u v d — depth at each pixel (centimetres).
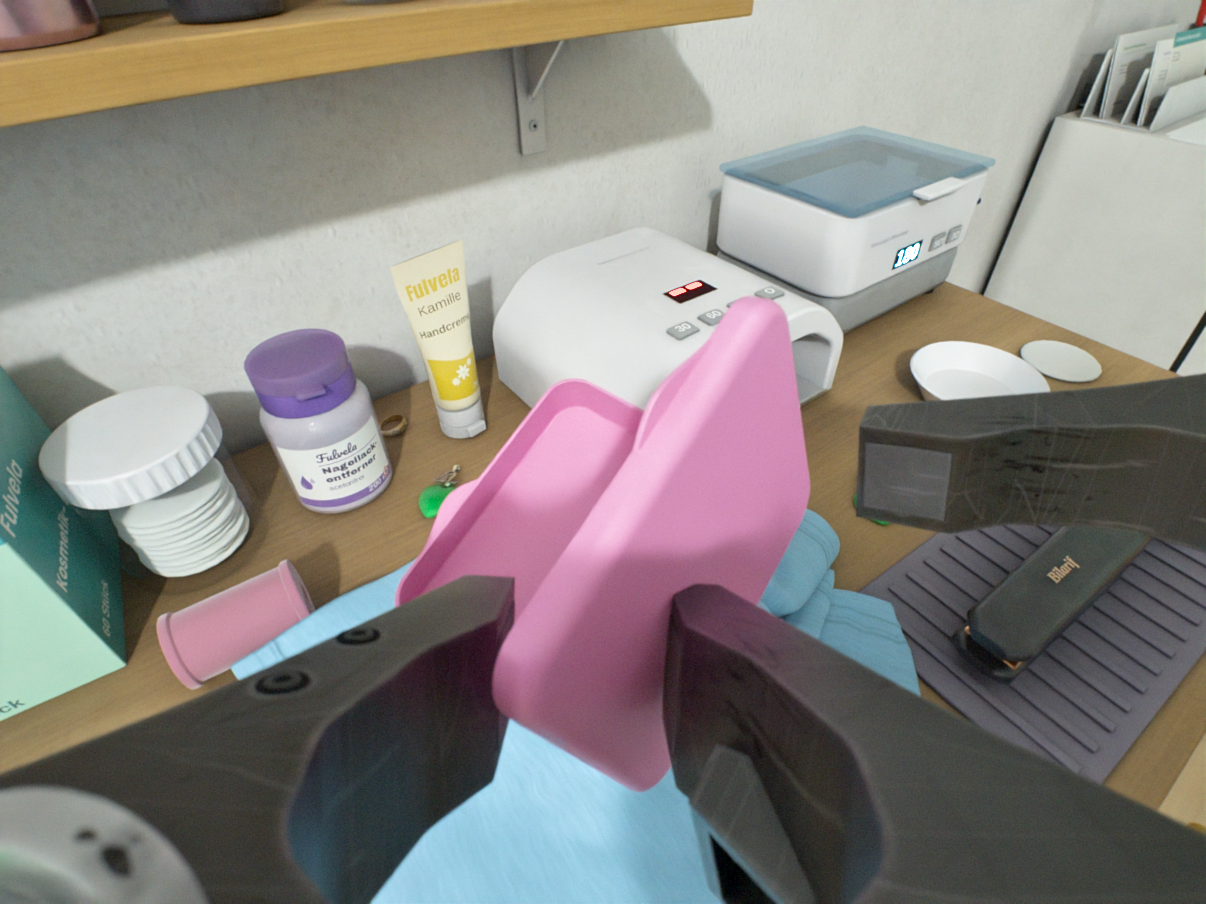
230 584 33.3
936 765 5.7
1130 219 84.5
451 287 37.0
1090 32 82.6
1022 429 12.2
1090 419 12.0
